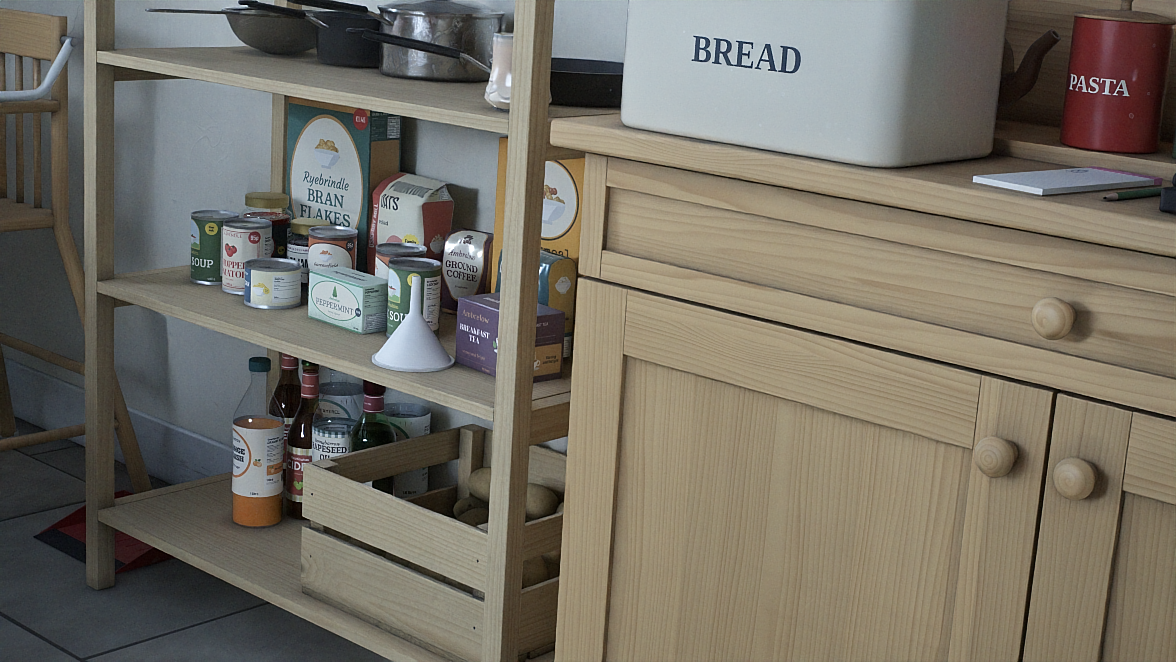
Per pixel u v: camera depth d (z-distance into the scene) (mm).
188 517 2817
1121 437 1576
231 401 3247
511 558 2204
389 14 2500
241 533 2762
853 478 1787
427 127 2797
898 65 1686
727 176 1801
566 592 2074
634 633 2020
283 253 2809
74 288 3139
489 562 2216
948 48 1738
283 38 2712
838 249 1763
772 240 1816
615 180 1939
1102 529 1600
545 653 2385
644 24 1873
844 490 1797
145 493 2918
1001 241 1631
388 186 2715
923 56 1706
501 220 2546
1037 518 1646
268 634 2734
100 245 2730
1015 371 1639
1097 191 1649
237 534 2756
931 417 1707
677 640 1977
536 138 2085
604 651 2051
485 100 2291
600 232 1964
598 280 1986
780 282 1817
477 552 2273
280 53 2760
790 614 1865
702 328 1884
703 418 1909
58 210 3097
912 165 1738
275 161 2981
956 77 1761
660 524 1972
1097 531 1604
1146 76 1797
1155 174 1771
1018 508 1655
